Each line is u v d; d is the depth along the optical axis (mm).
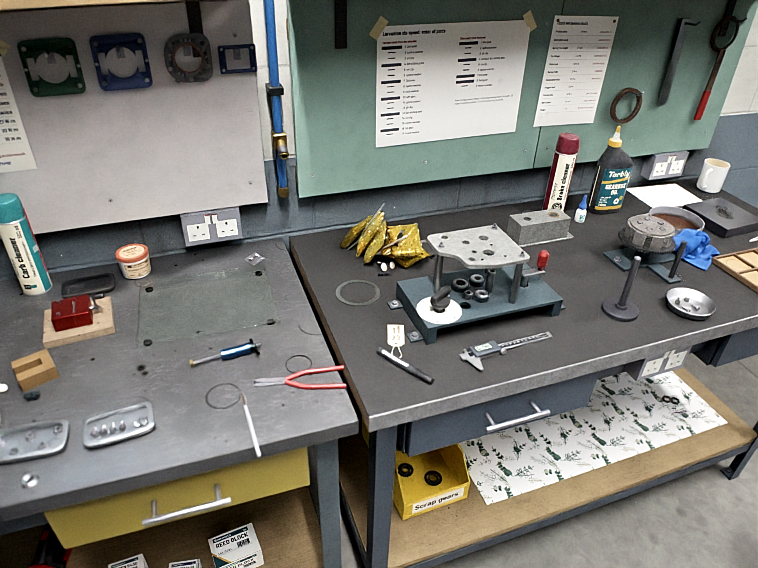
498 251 1177
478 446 1801
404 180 1539
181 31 1148
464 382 1088
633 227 1428
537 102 1542
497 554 1729
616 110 1650
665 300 1333
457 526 1569
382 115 1406
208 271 1382
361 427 1858
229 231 1435
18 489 859
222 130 1293
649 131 1741
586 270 1433
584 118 1623
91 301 1239
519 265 1169
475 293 1235
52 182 1226
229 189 1381
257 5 1200
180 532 1528
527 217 1527
